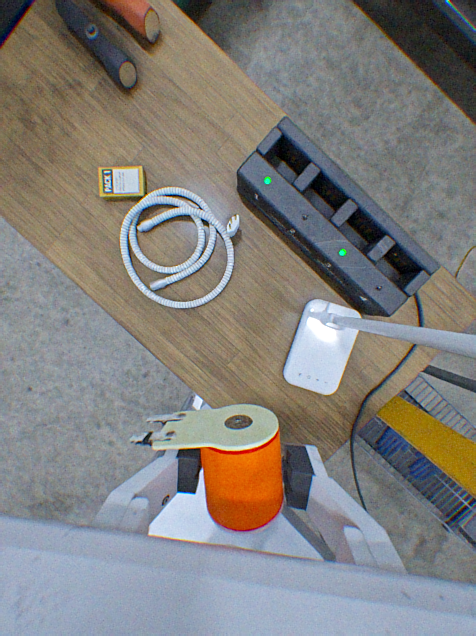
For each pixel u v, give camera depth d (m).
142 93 0.391
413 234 1.271
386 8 1.188
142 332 0.423
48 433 1.433
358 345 0.412
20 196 0.411
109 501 0.065
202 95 0.388
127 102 0.393
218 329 0.418
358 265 0.341
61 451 1.440
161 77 0.388
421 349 0.409
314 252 0.357
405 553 1.419
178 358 0.425
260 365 0.421
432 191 1.250
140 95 0.391
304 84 1.229
